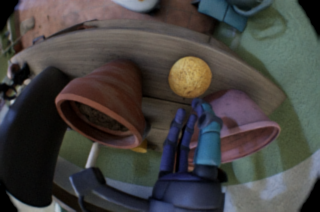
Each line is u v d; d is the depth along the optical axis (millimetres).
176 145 96
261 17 188
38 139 93
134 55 153
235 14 284
